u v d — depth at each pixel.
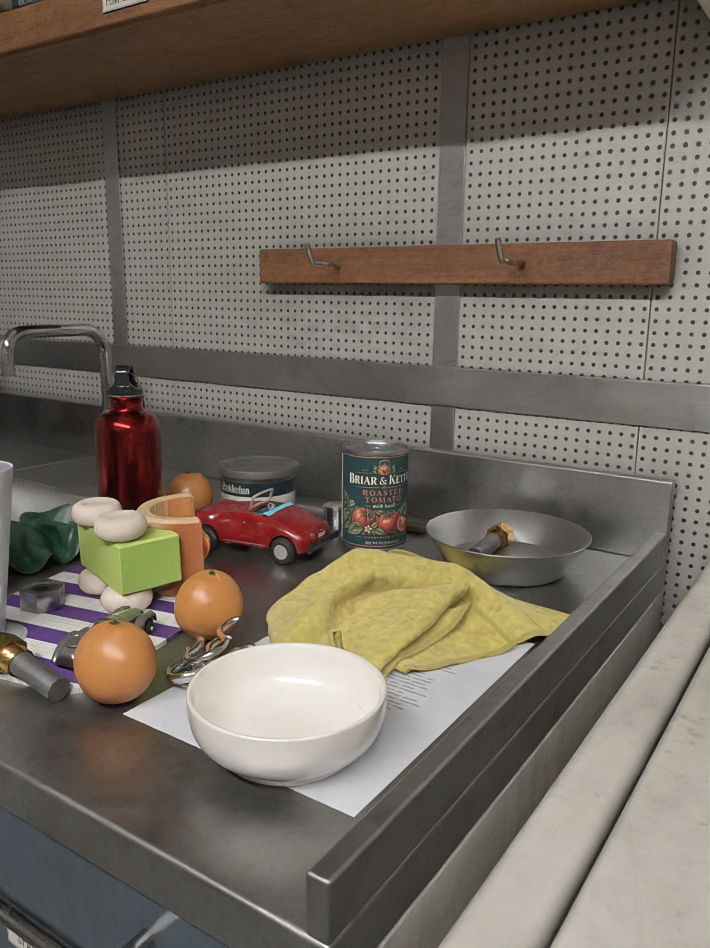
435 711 0.480
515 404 0.823
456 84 0.799
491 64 0.777
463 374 0.850
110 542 0.598
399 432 0.914
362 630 0.557
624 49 0.708
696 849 0.305
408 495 0.904
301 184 0.927
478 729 0.407
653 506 0.751
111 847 0.377
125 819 0.378
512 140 0.779
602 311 0.761
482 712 0.422
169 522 0.625
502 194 0.795
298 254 0.919
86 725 0.460
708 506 0.739
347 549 0.782
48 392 1.271
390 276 0.856
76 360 1.211
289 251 0.925
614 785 0.345
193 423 1.077
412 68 0.824
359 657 0.465
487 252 0.789
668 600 0.775
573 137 0.746
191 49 0.840
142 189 1.073
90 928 0.440
